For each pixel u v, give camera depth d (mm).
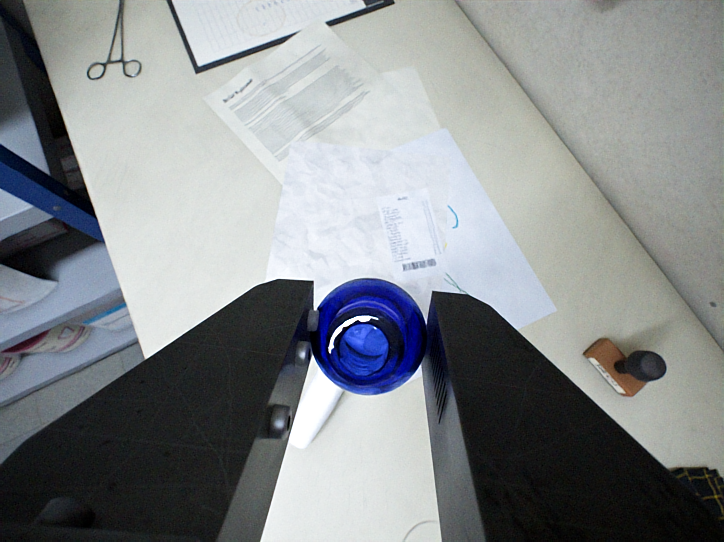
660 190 418
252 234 480
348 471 403
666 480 58
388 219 481
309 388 393
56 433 59
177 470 54
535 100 527
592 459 60
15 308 894
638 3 353
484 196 491
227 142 518
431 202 488
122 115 531
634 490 56
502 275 461
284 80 544
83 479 52
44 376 1209
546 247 472
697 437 410
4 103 637
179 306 455
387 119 524
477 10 551
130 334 1244
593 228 478
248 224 484
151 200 494
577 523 51
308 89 540
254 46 558
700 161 366
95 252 943
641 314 447
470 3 558
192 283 462
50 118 945
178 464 55
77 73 552
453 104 532
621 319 446
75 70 554
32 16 583
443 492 73
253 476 61
